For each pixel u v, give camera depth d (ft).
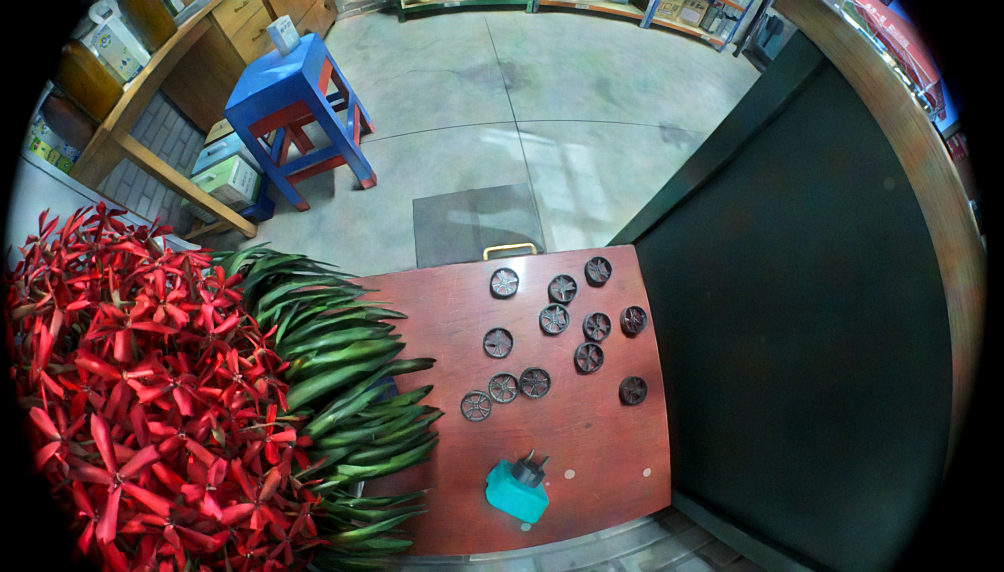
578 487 1.031
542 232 2.984
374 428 0.431
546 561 1.070
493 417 1.115
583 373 1.169
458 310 1.230
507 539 0.957
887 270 0.251
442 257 2.714
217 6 1.209
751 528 0.596
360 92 3.607
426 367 0.746
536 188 3.129
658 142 3.443
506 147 3.283
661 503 0.992
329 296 0.560
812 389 0.498
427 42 4.016
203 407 0.189
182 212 2.633
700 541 0.837
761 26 3.800
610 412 1.123
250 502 0.173
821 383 0.465
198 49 1.491
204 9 1.032
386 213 3.011
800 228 0.541
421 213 2.836
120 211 0.169
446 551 0.930
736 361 0.878
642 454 1.067
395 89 3.604
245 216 2.720
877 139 0.203
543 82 3.684
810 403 0.496
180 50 1.068
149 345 0.190
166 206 2.286
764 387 0.715
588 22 4.471
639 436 1.091
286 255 0.544
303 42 1.643
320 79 1.857
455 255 2.722
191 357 0.248
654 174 3.269
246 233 2.774
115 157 0.836
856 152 0.282
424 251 2.727
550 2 4.175
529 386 1.152
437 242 2.754
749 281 0.798
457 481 1.034
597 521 0.980
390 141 3.298
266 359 0.340
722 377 0.959
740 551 0.569
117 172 1.291
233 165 2.217
